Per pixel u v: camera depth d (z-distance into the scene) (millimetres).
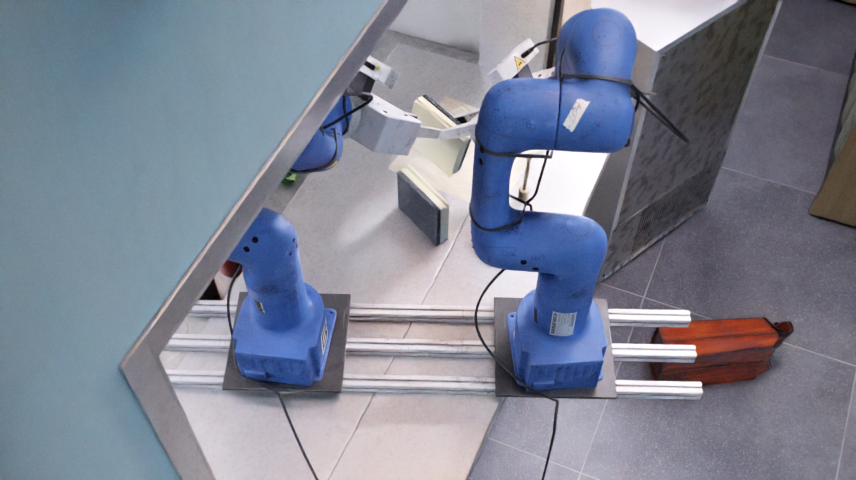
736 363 2407
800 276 2674
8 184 498
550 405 2434
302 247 1534
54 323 577
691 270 2690
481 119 1036
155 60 586
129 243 627
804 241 2749
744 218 2803
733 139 2999
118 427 694
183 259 703
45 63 494
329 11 801
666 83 2090
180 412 776
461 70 1787
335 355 1379
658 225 2655
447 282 1490
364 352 1403
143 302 669
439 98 1742
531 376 1305
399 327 1439
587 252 1152
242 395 1371
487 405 1358
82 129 541
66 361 603
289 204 1590
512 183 1613
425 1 1909
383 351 1404
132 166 600
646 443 2367
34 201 522
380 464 1304
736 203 2839
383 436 1330
